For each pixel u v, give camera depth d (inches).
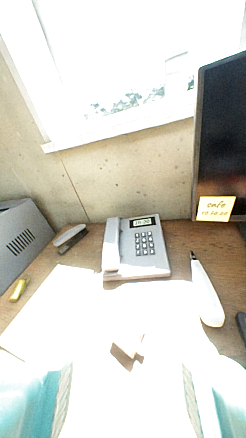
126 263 15.23
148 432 7.31
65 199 24.34
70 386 3.99
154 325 11.02
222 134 9.68
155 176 18.37
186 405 3.77
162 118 13.63
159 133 15.44
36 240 24.63
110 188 20.97
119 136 16.52
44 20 17.54
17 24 14.98
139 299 12.89
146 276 14.18
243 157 10.10
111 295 13.79
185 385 3.85
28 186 24.49
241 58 7.58
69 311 13.11
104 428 7.70
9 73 15.32
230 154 10.22
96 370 9.66
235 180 11.12
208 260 14.56
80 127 23.95
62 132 20.60
